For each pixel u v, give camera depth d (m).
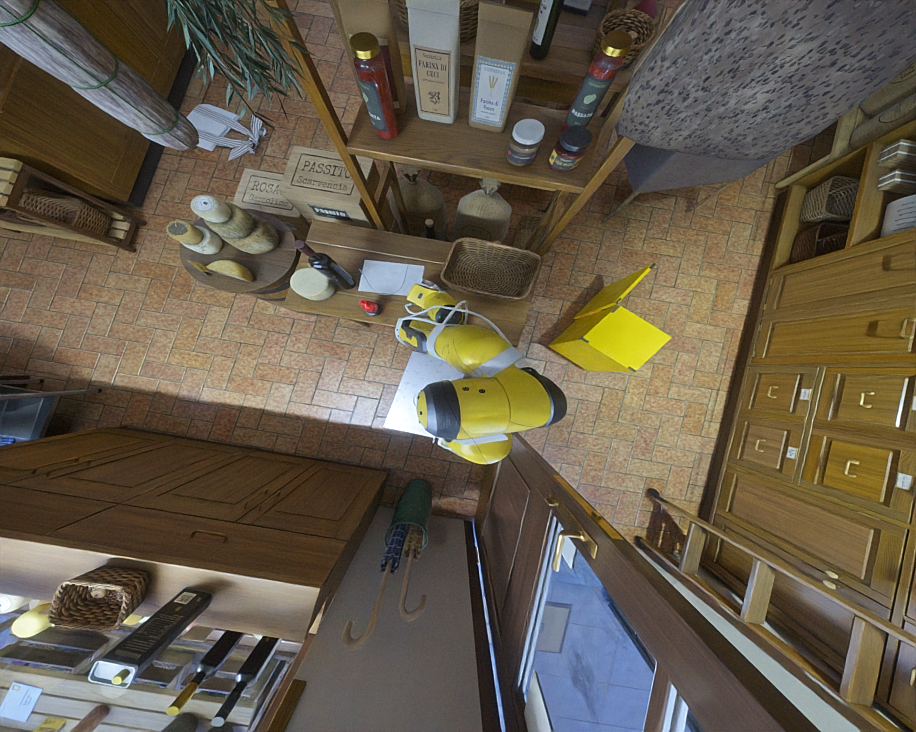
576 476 1.573
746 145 0.177
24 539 0.698
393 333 1.599
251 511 0.966
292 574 0.736
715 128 0.170
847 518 1.026
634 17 0.818
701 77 0.145
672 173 1.229
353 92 1.674
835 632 0.973
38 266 1.586
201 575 0.696
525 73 0.896
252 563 0.749
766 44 0.128
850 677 0.798
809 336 1.295
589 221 1.655
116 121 1.380
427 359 0.961
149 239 1.605
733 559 1.326
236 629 0.690
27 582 0.688
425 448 1.567
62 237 1.511
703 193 1.677
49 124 1.187
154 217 1.612
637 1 0.871
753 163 1.238
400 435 1.569
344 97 1.671
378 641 0.819
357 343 1.592
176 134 0.269
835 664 0.949
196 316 1.585
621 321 1.210
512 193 1.657
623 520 1.564
